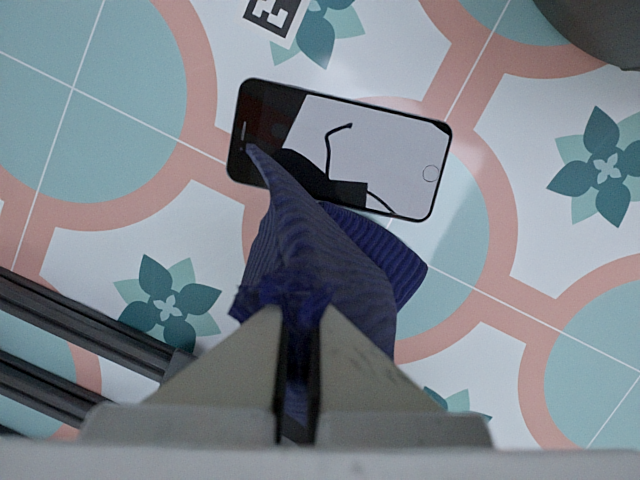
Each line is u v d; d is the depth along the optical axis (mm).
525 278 282
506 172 266
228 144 264
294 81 255
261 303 89
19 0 246
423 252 278
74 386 298
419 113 259
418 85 255
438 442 60
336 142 245
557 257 278
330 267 124
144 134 263
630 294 284
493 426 307
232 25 249
